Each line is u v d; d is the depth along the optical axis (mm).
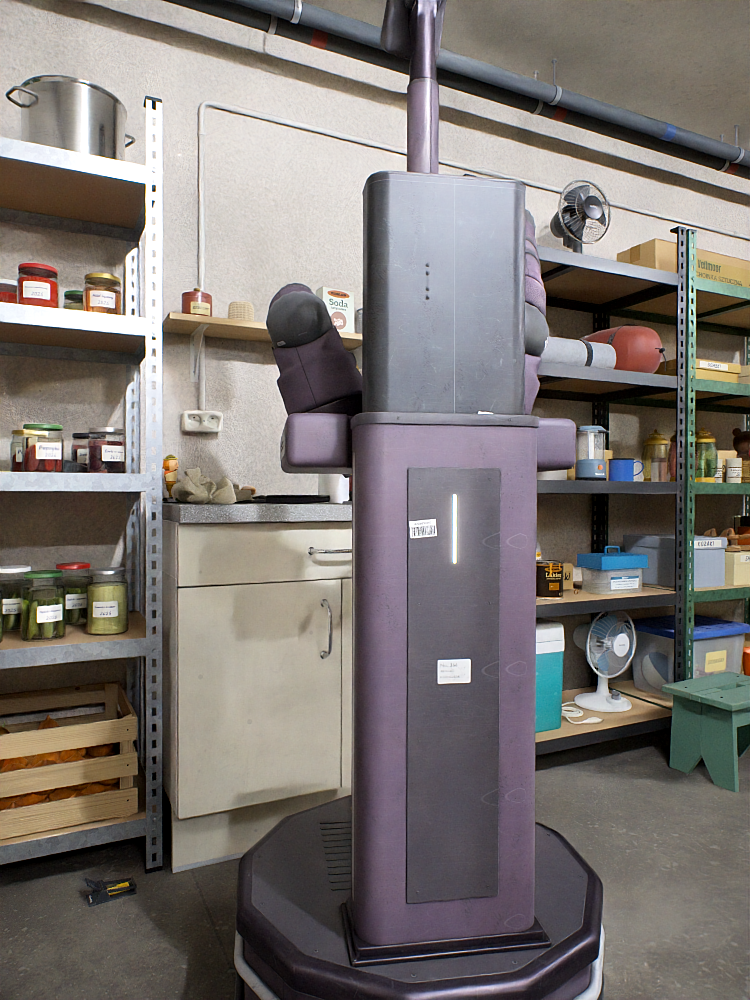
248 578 1594
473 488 927
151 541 1581
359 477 929
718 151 2629
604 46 2221
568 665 2681
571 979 954
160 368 1586
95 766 1559
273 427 2150
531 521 948
